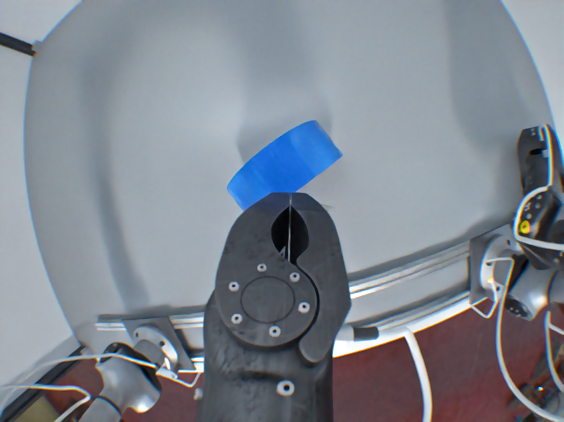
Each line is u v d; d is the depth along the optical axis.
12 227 0.307
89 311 0.397
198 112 0.319
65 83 0.323
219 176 0.330
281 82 0.305
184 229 0.346
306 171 0.194
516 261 0.226
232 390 0.069
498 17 0.231
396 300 0.339
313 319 0.087
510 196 0.297
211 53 0.303
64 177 0.353
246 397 0.066
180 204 0.341
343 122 0.308
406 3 0.262
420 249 0.325
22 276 0.311
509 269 0.221
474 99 0.280
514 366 1.254
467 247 0.298
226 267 0.104
